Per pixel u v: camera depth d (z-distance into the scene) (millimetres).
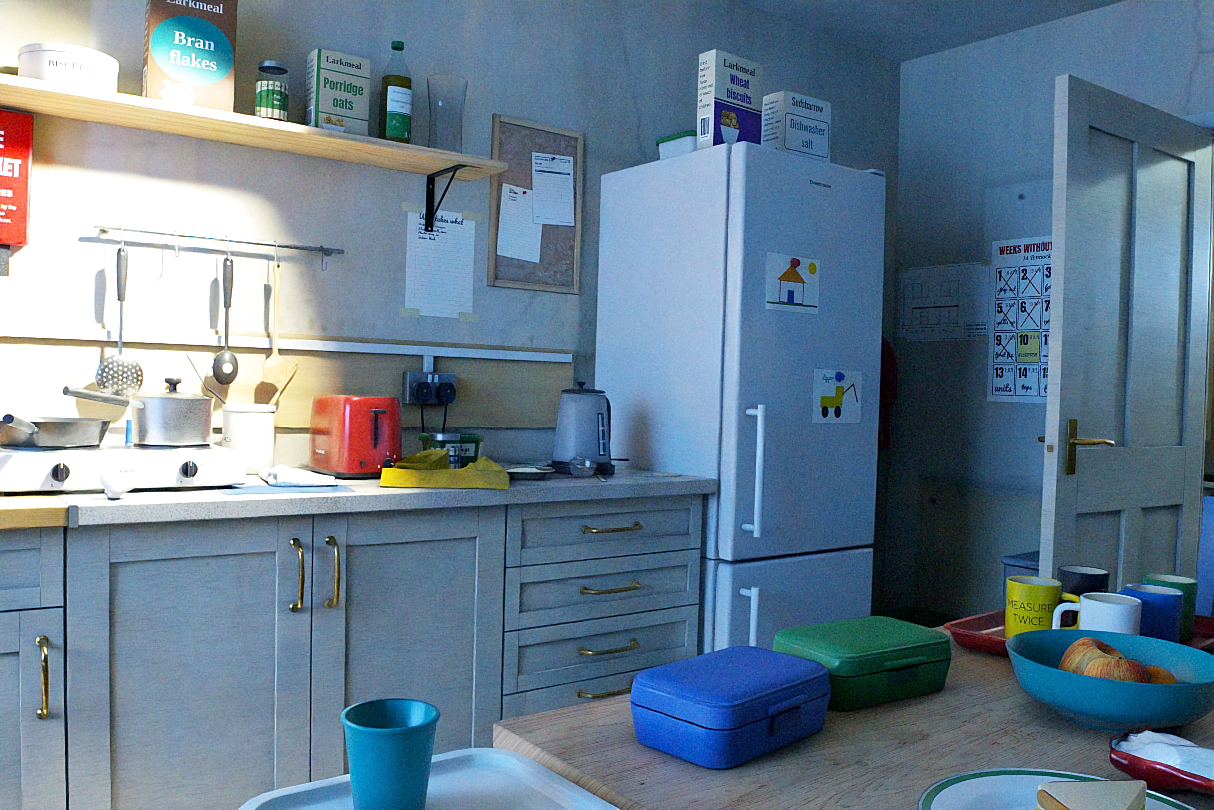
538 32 2892
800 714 1021
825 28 3606
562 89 2952
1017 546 3524
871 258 2822
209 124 2186
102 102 2013
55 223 2140
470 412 2790
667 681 1000
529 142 2879
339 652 1971
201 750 1817
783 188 2589
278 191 2444
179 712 1791
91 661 1688
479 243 2801
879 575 3980
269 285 2441
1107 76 3260
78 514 1634
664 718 987
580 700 2346
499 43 2813
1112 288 2710
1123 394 2761
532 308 2918
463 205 2765
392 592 2047
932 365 3824
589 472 2446
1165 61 3103
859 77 3791
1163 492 2885
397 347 2628
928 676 1206
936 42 3696
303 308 2497
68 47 1958
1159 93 3120
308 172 2489
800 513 2677
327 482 2041
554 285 2953
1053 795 781
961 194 3722
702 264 2617
